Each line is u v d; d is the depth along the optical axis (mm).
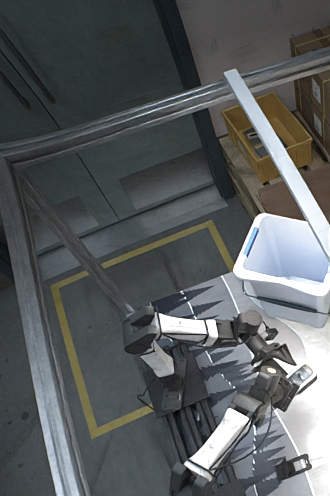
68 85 2227
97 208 2892
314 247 1577
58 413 771
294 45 2310
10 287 2890
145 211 3100
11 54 2095
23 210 990
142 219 3073
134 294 2839
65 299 2839
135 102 2421
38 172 2504
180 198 3138
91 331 2741
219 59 2292
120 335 2725
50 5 2029
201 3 2067
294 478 1482
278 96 2642
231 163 2725
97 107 2356
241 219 3057
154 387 1571
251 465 1502
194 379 1580
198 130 2684
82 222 2925
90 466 2414
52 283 2891
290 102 2715
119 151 2625
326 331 1696
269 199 2413
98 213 2929
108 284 1524
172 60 2328
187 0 2039
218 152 2762
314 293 1367
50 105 2264
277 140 995
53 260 2959
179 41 2116
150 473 2393
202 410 1541
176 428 1517
